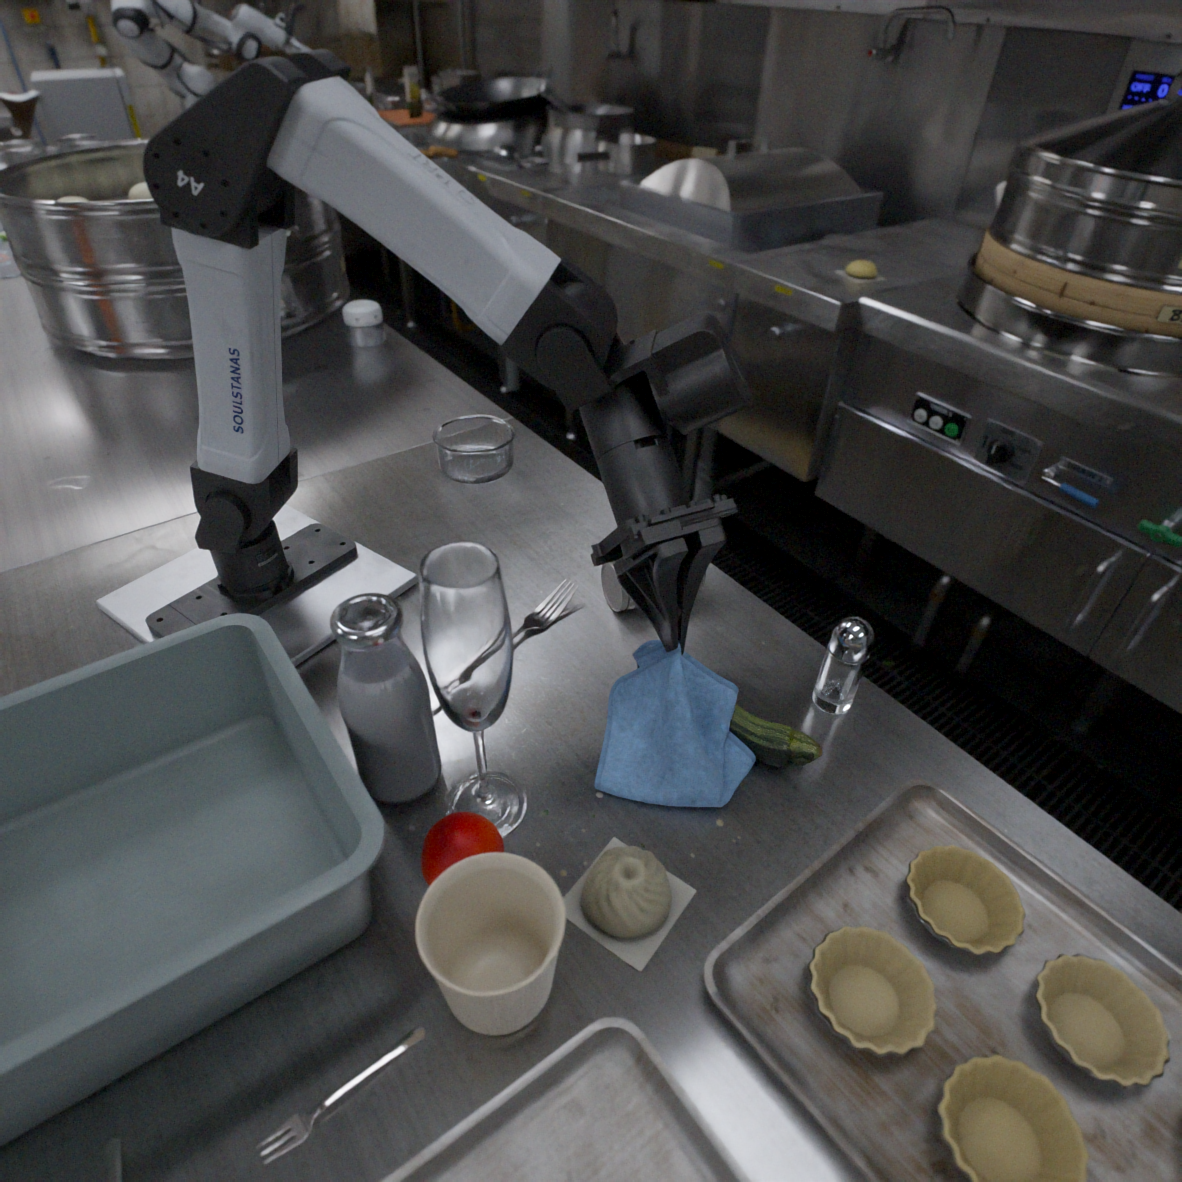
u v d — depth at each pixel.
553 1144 0.396
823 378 1.597
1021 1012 0.455
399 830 0.545
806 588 2.053
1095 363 1.273
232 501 0.620
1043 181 1.246
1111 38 1.610
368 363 1.178
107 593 0.737
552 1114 0.407
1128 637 1.269
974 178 1.959
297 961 0.450
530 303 0.485
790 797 0.578
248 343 0.543
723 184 1.874
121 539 0.806
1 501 0.856
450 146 2.762
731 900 0.512
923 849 0.541
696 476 2.195
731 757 0.593
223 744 0.595
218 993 0.419
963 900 0.507
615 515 0.552
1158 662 1.282
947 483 1.495
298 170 0.454
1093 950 0.485
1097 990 0.456
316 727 0.490
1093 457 1.266
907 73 1.994
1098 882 0.528
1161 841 1.555
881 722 0.639
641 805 0.569
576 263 2.149
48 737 0.519
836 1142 0.389
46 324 1.181
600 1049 0.430
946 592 1.709
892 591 2.053
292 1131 0.397
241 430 0.589
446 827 0.492
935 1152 0.397
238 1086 0.415
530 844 0.540
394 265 4.147
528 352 0.506
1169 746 1.655
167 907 0.490
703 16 2.446
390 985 0.461
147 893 0.497
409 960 0.474
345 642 0.458
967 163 1.959
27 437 0.972
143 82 5.584
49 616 0.708
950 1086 0.402
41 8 5.021
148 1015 0.390
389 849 0.533
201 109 0.426
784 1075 0.411
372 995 0.456
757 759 0.605
